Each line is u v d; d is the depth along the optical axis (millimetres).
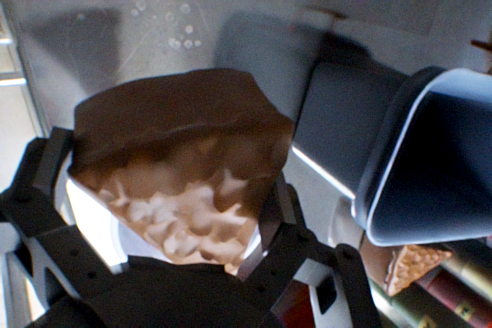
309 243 160
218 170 159
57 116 280
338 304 152
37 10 244
